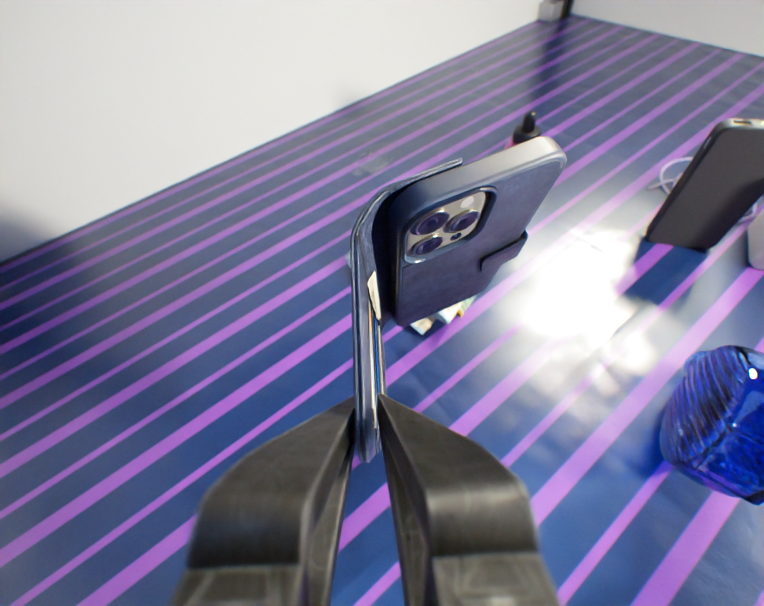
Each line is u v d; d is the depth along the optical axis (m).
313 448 0.084
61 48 0.420
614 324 0.360
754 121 0.303
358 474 0.300
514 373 0.340
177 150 0.560
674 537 0.256
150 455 0.326
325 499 0.076
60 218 0.521
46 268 0.493
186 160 0.577
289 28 0.552
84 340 0.412
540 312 0.377
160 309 0.429
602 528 0.263
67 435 0.345
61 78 0.435
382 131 0.625
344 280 0.429
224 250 0.481
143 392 0.365
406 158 0.569
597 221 0.447
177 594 0.054
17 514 0.307
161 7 0.451
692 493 0.270
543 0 0.840
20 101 0.426
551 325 0.366
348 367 0.360
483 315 0.381
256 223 0.508
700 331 0.347
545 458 0.294
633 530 0.260
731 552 0.248
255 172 0.586
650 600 0.237
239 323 0.406
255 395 0.351
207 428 0.336
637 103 0.600
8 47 0.395
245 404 0.347
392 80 0.721
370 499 0.288
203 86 0.530
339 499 0.100
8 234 0.495
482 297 0.395
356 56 0.645
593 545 0.257
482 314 0.382
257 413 0.340
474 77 0.714
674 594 0.238
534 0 0.823
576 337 0.356
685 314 0.359
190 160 0.581
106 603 0.264
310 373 0.360
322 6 0.562
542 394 0.325
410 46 0.700
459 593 0.055
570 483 0.282
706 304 0.364
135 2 0.434
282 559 0.059
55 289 0.467
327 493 0.078
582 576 0.248
